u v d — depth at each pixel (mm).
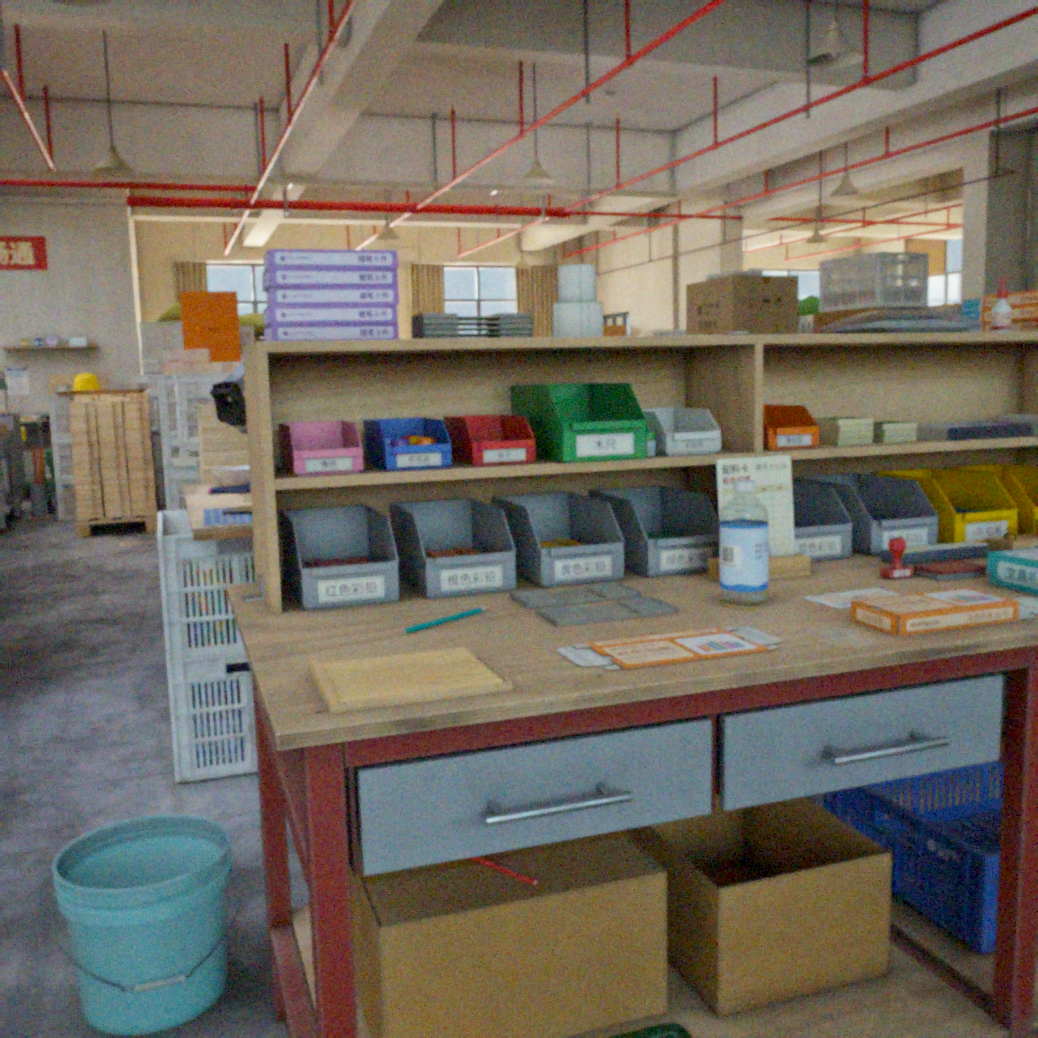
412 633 1394
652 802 1190
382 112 10800
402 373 1803
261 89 9814
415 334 1689
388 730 1048
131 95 9877
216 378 5946
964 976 1571
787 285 6397
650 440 1742
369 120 10864
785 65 7788
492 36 7037
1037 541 1845
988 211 9308
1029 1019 1439
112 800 2804
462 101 10451
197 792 2847
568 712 1145
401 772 1085
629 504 1771
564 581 1676
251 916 2177
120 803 2783
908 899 1774
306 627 1442
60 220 10960
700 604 1522
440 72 9430
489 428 1810
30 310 10969
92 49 8481
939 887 1706
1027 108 8780
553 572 1668
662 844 1621
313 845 1067
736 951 1479
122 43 8357
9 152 9801
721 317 6455
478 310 17274
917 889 1759
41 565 6547
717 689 1170
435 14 6894
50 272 10989
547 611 1476
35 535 7887
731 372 1821
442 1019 1383
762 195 11428
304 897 2253
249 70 9200
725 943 1471
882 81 8104
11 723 3469
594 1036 1453
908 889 1781
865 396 2124
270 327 1564
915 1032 1439
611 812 1173
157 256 15477
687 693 1157
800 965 1520
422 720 1058
